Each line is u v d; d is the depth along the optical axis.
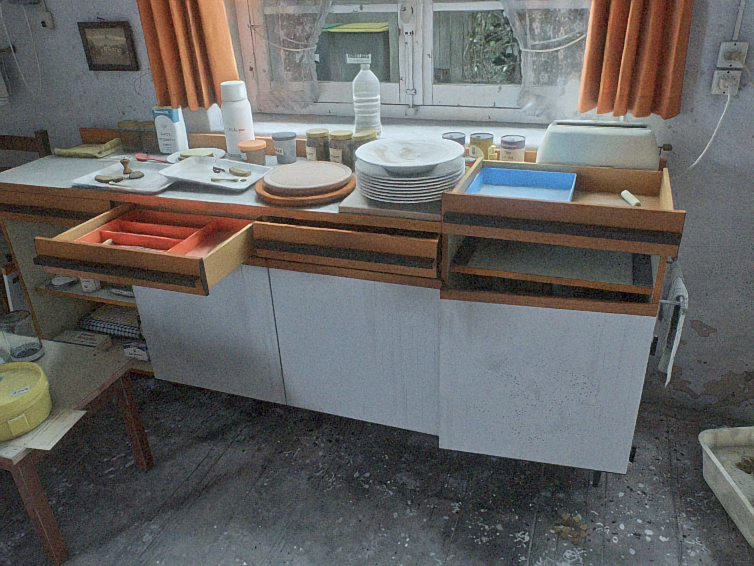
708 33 1.641
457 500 1.850
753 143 1.720
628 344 1.536
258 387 2.056
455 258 1.686
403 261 1.554
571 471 1.936
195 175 1.936
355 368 1.877
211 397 2.345
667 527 1.733
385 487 1.909
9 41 2.341
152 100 2.322
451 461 1.995
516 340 1.608
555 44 1.978
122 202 1.949
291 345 1.922
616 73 1.743
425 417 1.870
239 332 1.973
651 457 1.975
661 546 1.678
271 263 1.802
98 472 2.016
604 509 1.802
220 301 1.940
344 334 1.832
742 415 2.091
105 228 1.849
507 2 1.977
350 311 1.786
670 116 1.703
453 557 1.674
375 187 1.618
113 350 2.375
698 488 1.855
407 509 1.828
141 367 2.265
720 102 1.703
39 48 2.392
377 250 1.596
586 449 1.712
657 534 1.713
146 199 1.854
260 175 1.968
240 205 1.748
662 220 1.306
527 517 1.784
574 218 1.368
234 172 1.945
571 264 1.634
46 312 2.361
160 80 2.198
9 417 1.508
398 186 1.565
